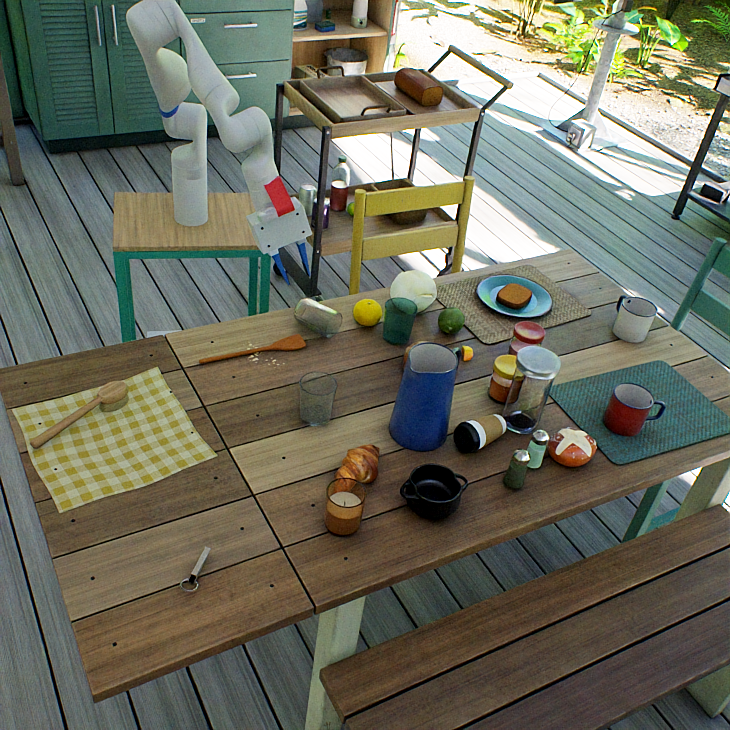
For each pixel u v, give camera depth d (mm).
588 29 6500
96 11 3694
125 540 1432
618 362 1984
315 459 1628
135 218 2302
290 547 1455
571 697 1610
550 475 1663
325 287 3429
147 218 2309
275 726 1968
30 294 3177
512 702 1597
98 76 3909
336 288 3432
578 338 2044
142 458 1582
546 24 6785
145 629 1305
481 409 1798
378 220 3275
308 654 2119
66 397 1691
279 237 1789
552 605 1769
